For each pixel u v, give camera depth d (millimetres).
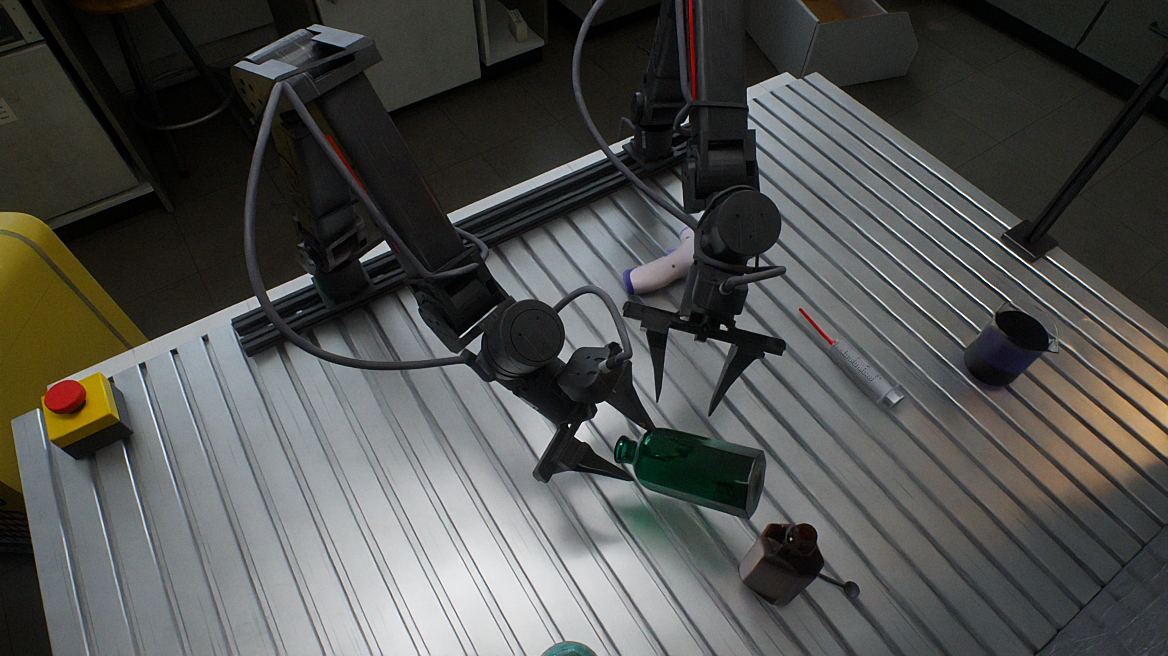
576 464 647
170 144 2216
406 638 689
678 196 1072
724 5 677
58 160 1896
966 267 1000
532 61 2708
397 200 595
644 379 874
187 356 883
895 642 693
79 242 2126
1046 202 2303
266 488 792
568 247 1005
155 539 754
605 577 728
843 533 764
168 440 825
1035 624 704
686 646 689
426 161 2369
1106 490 793
